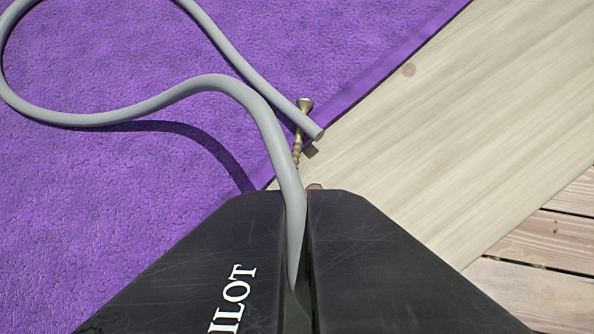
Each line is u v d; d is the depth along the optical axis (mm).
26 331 127
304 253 91
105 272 133
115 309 54
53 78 169
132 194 144
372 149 151
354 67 161
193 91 124
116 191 145
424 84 161
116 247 136
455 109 155
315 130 138
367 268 62
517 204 138
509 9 174
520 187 141
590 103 153
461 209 139
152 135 154
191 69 166
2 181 150
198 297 56
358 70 160
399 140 151
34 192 148
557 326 810
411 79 162
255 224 77
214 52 169
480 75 161
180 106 159
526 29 169
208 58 168
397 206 141
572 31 167
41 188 148
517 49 165
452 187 142
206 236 73
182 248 69
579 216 915
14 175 151
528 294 838
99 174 149
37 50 176
